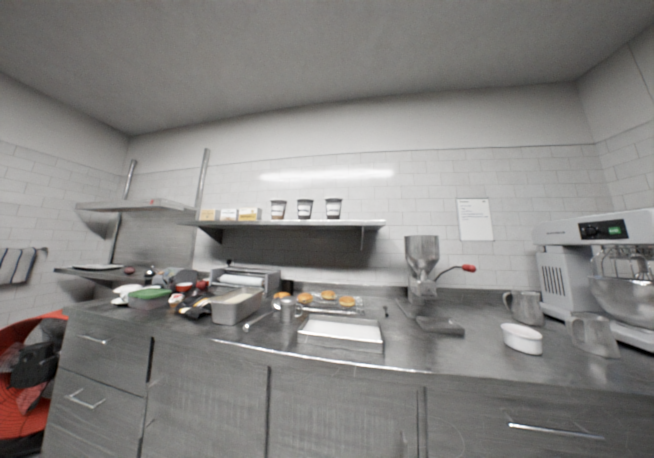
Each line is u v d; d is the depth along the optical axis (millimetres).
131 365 598
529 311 669
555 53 942
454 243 1071
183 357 567
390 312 824
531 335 519
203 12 824
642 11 731
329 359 465
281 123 1482
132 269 1149
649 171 802
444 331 608
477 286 1004
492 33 877
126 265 1525
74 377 641
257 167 1442
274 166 1412
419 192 1166
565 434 328
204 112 1541
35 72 1095
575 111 1064
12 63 1026
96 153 1592
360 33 922
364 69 1134
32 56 991
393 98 1329
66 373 652
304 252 1241
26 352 792
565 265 727
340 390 480
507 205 1048
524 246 991
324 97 1385
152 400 561
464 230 1067
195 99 1389
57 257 1356
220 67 1122
